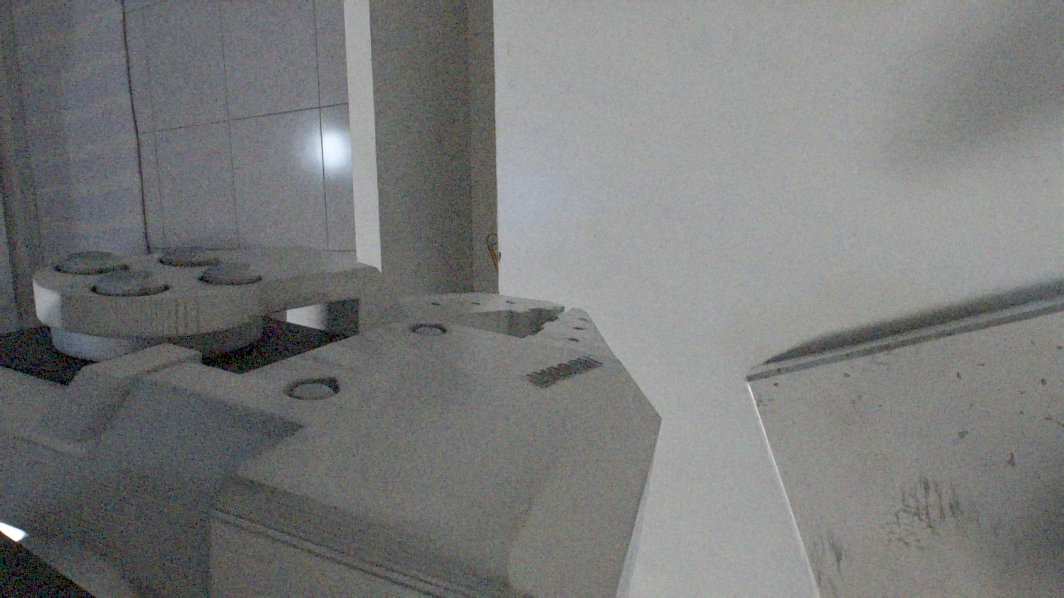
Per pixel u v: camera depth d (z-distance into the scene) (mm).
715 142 167
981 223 141
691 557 186
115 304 54
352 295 77
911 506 143
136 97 1560
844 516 150
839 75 151
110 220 1679
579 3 181
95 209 1712
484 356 61
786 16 155
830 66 151
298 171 1312
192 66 1437
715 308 173
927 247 147
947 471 138
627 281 185
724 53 163
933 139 143
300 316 87
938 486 139
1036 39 132
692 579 187
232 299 60
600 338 102
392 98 264
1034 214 136
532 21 189
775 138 160
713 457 179
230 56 1368
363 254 267
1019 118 135
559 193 192
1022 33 133
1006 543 135
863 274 154
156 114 1528
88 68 1637
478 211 324
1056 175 133
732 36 161
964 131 140
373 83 253
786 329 164
